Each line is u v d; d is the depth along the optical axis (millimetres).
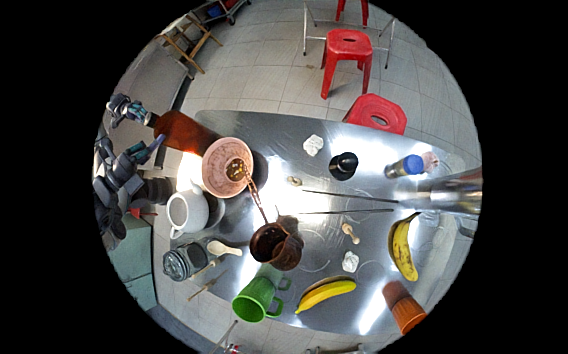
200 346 1193
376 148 350
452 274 776
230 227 406
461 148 872
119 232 309
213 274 406
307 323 340
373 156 350
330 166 358
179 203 421
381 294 312
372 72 1087
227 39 1449
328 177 367
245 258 390
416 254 304
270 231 321
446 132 919
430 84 964
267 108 1236
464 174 199
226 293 393
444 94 925
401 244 288
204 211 379
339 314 327
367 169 351
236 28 1452
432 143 949
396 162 331
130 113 260
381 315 301
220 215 415
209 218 421
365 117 649
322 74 1170
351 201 352
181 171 457
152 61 878
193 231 372
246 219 399
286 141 395
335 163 337
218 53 1442
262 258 278
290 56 1246
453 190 221
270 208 388
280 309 301
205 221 385
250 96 1281
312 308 343
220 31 1510
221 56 1423
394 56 1051
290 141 393
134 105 254
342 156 277
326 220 360
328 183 366
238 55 1371
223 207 415
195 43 1508
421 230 308
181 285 1282
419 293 284
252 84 1290
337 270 343
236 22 1476
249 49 1352
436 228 298
